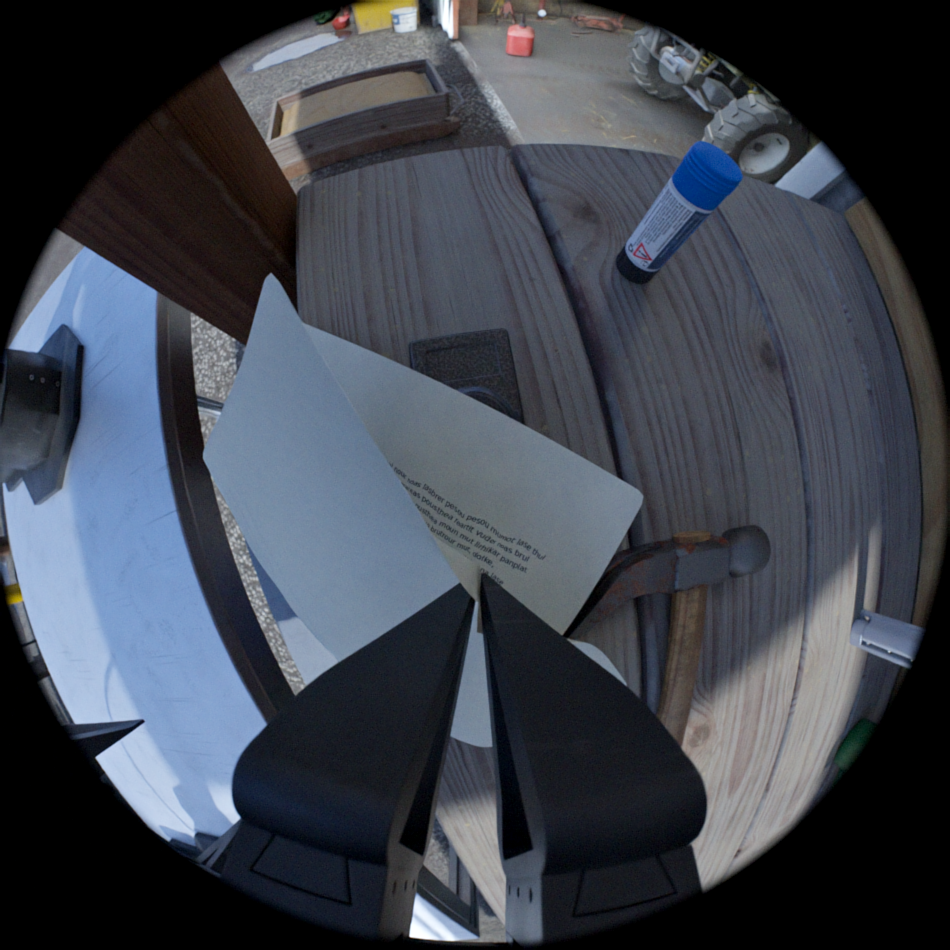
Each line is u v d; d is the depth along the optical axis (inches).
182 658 7.29
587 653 4.77
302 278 6.54
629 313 6.60
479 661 5.12
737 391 6.62
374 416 5.84
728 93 25.25
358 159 40.30
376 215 6.60
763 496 6.57
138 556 7.33
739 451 6.58
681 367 6.60
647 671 6.60
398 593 4.60
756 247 6.80
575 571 5.22
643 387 6.57
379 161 40.37
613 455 7.02
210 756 7.18
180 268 5.13
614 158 6.74
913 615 6.54
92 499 7.32
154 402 7.45
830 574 6.61
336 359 6.12
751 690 6.46
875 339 6.86
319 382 2.44
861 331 6.84
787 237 6.87
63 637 7.08
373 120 33.65
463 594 3.13
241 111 3.63
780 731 6.45
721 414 6.59
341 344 6.05
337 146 36.76
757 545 5.43
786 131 21.67
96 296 7.47
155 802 6.92
